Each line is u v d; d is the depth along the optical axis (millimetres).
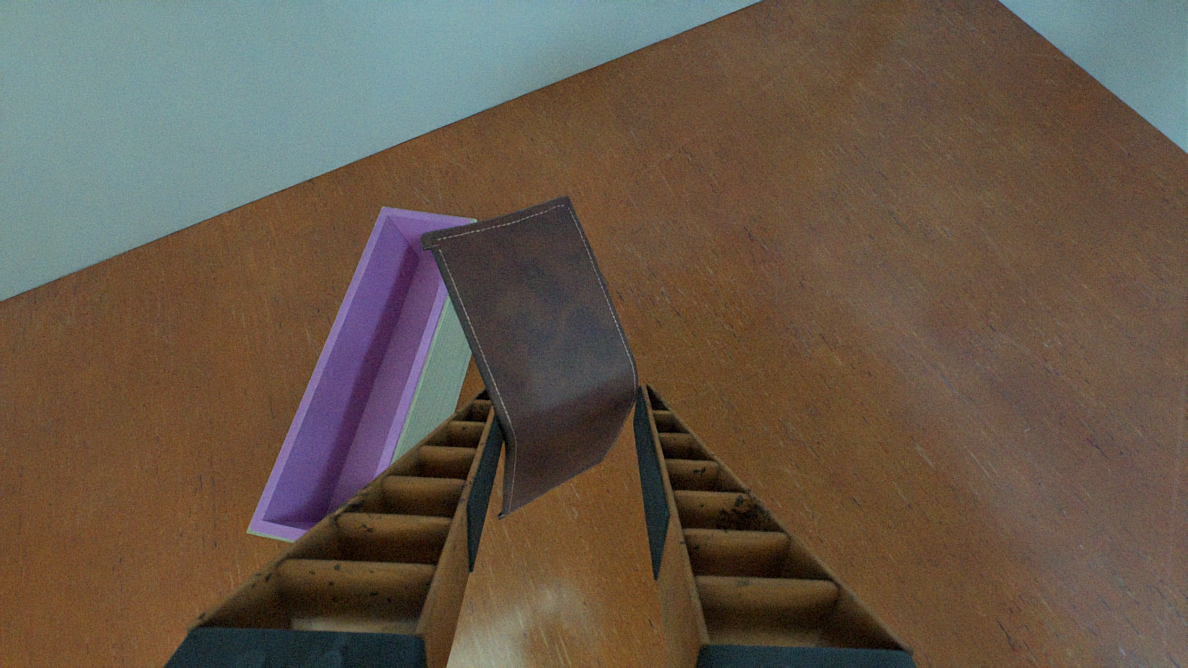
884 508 399
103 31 373
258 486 432
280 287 506
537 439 162
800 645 111
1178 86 494
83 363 486
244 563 409
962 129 535
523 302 160
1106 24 523
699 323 467
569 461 194
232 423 455
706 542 116
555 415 162
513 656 374
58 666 388
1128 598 367
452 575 107
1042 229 485
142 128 440
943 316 457
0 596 409
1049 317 451
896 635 94
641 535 401
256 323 492
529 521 410
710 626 108
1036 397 425
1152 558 376
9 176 426
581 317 169
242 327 491
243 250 526
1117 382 426
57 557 419
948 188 508
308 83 470
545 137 562
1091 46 542
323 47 449
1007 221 490
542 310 162
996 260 475
